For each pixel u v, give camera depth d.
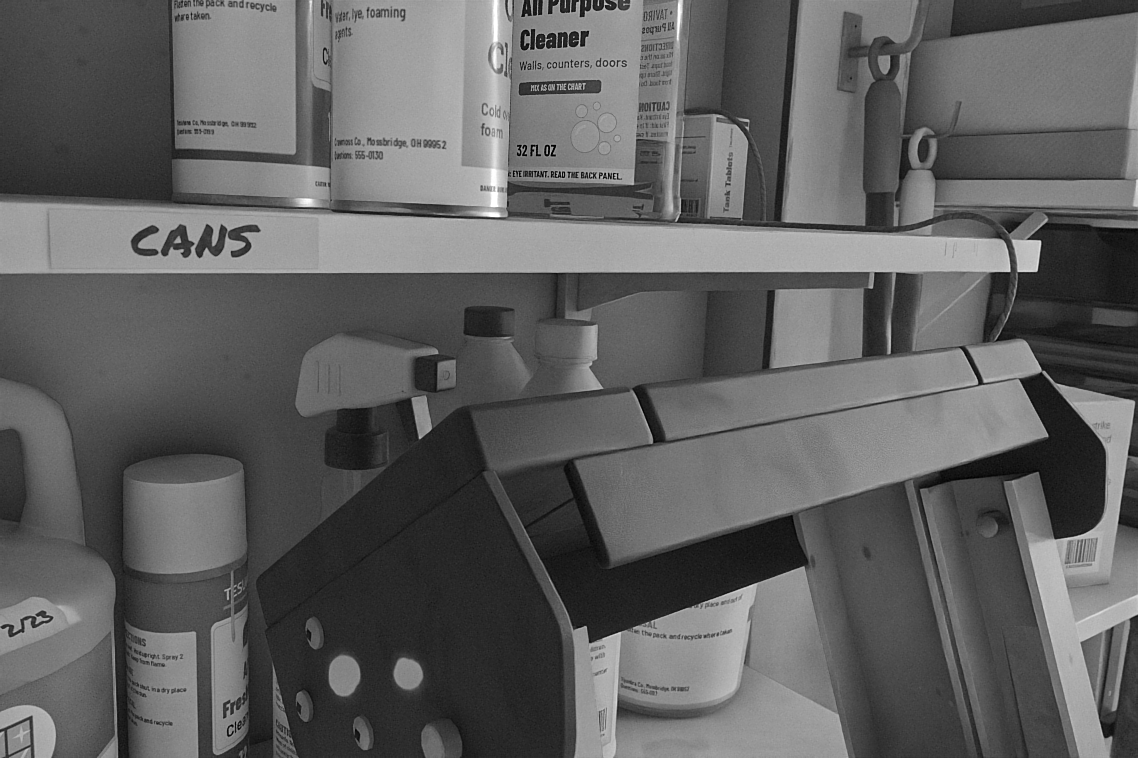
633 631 0.664
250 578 0.615
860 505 0.542
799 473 0.320
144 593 0.508
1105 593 0.799
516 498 0.282
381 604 0.287
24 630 0.378
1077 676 0.459
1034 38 0.740
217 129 0.378
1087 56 0.709
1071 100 0.721
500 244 0.329
